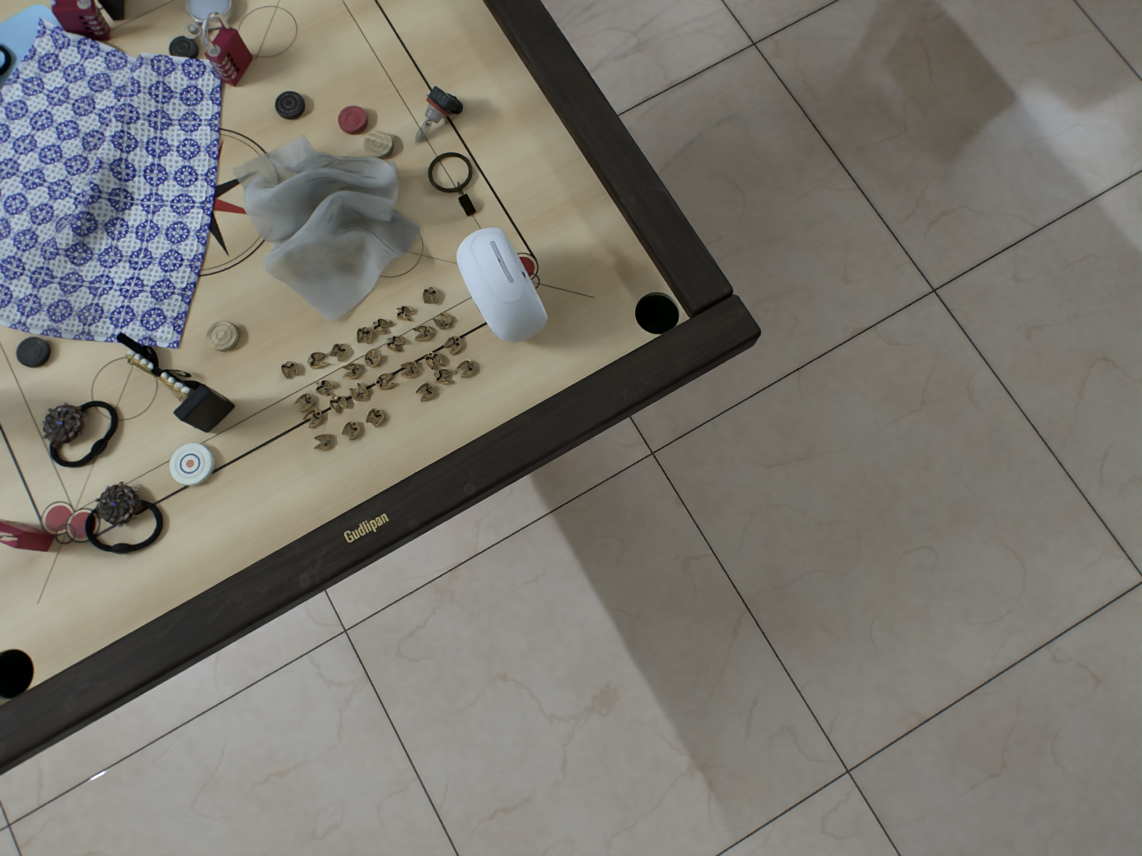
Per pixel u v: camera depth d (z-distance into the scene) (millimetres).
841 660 1390
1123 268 1544
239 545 781
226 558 778
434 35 905
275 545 781
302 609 1418
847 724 1367
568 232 850
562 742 1365
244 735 1373
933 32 1662
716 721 1370
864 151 1604
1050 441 1471
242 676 1394
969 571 1421
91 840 1339
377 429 805
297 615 1416
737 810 1339
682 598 1416
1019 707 1370
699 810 1339
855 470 1463
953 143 1606
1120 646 1390
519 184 863
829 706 1374
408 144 875
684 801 1343
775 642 1398
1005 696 1374
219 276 843
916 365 1505
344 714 1379
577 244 847
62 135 874
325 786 1354
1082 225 1564
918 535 1436
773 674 1386
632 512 1450
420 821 1340
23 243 846
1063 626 1399
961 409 1486
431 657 1398
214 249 850
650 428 1484
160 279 840
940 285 1540
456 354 822
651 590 1419
